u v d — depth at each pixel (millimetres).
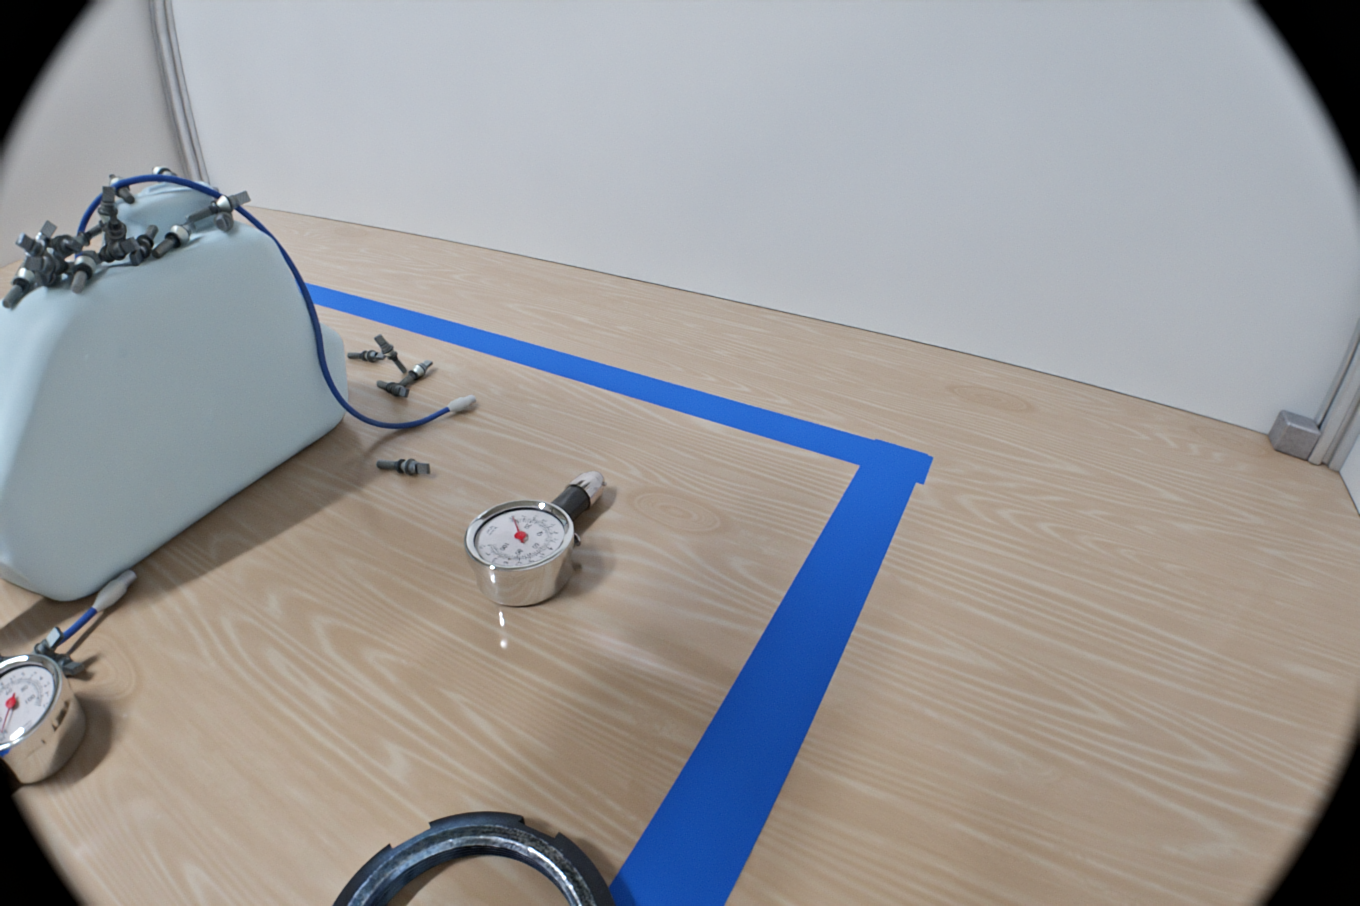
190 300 321
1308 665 289
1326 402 442
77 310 269
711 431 463
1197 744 257
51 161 837
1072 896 208
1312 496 415
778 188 600
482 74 692
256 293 359
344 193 899
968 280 556
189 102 983
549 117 679
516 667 290
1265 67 369
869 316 617
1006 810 237
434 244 830
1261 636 307
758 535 370
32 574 275
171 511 338
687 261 685
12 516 256
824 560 354
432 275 728
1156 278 480
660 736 264
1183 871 211
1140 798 238
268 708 265
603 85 632
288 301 381
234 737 252
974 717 273
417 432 452
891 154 537
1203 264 457
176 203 337
